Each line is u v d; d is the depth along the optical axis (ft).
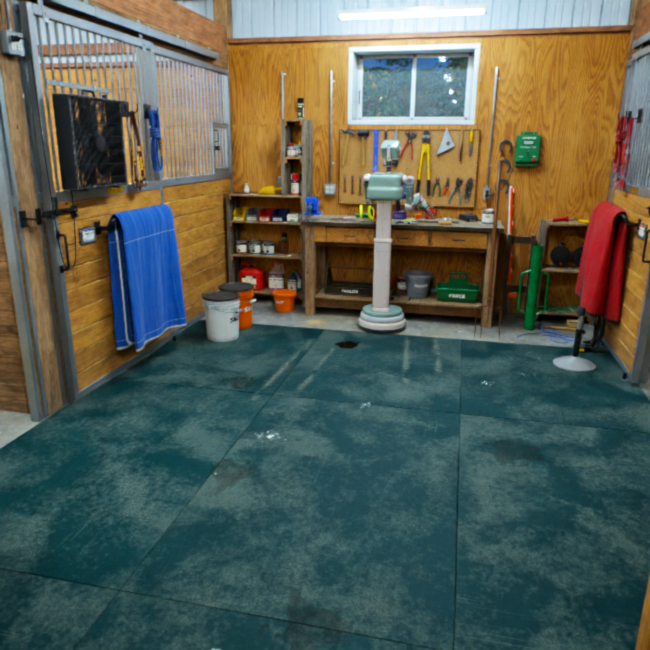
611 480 9.564
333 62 18.270
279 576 7.375
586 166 17.490
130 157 13.559
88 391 12.513
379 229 16.345
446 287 18.205
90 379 12.580
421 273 18.820
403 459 10.149
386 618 6.734
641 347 13.042
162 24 15.005
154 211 13.765
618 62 16.589
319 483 9.408
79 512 8.627
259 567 7.529
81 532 8.185
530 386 13.292
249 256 19.648
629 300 13.990
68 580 7.290
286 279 20.571
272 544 7.964
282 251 19.858
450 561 7.666
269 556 7.731
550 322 18.157
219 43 18.436
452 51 17.872
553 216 18.072
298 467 9.870
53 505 8.790
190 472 9.697
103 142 11.775
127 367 13.952
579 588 7.219
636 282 13.535
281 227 20.095
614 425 11.460
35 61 10.324
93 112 11.605
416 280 18.135
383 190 15.783
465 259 19.015
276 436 10.915
